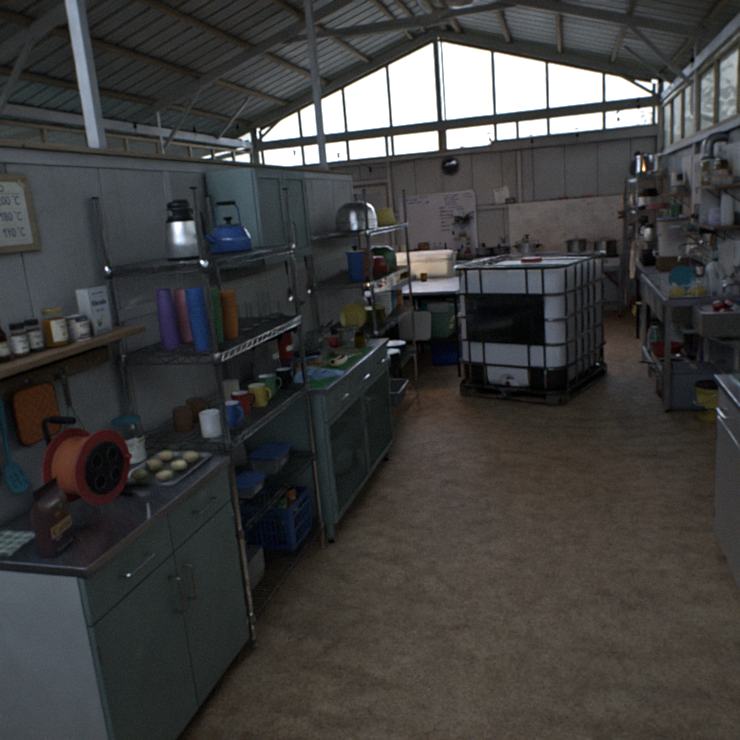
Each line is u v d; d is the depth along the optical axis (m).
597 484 4.184
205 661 2.455
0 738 2.093
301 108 10.673
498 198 10.181
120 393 2.754
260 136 10.907
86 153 2.577
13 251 2.219
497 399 6.127
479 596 3.108
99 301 2.444
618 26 7.643
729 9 6.136
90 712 1.960
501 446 4.961
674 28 6.686
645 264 7.533
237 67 7.983
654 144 9.461
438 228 10.473
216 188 3.404
